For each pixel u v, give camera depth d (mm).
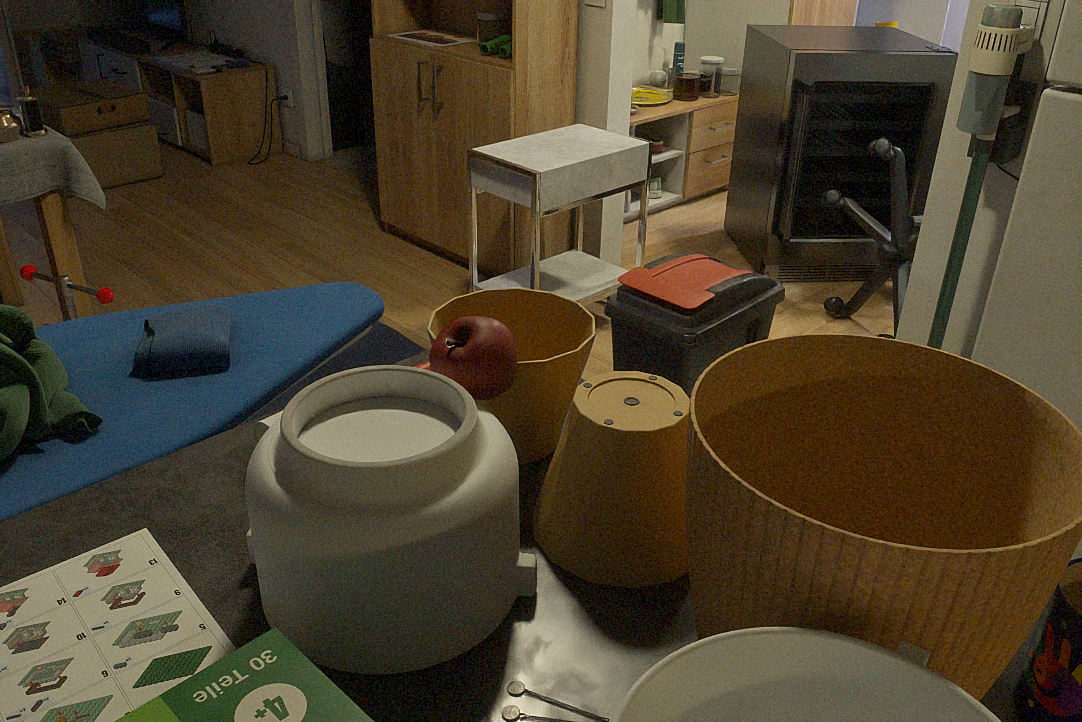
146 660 636
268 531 604
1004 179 2258
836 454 700
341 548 581
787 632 466
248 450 865
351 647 619
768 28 3449
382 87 3476
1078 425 1682
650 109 3879
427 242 3682
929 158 3243
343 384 690
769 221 3338
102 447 899
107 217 3947
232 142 4612
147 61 4717
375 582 591
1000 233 2309
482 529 614
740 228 3691
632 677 634
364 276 3433
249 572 719
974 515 647
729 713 491
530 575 687
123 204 4094
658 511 698
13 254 3571
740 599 538
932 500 675
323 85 4566
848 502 711
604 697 618
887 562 462
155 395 987
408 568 591
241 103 4570
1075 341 1638
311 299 1204
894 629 484
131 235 3766
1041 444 588
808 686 481
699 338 2104
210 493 806
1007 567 462
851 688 473
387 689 620
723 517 527
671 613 688
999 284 1706
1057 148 1555
